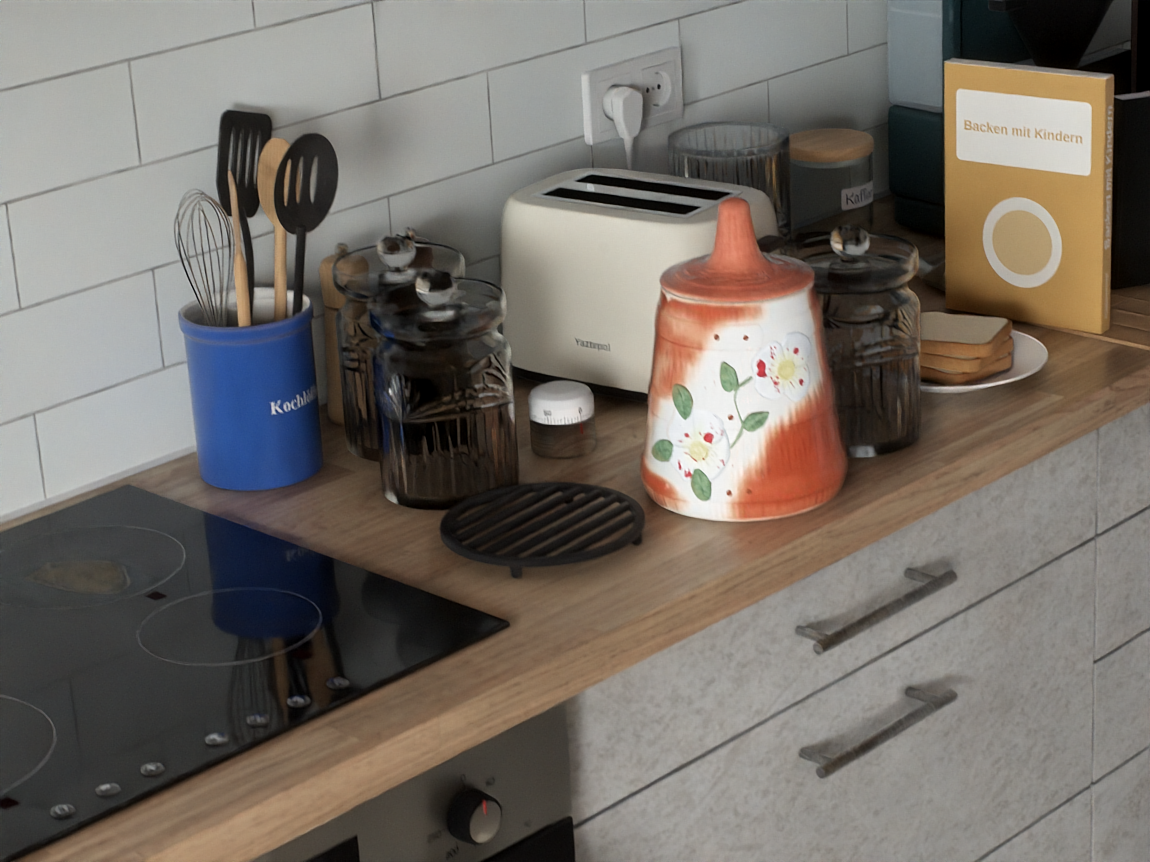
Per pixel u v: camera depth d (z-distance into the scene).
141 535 2.352
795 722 2.400
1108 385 2.598
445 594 2.208
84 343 2.447
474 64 2.734
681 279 2.313
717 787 2.335
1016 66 2.706
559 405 2.469
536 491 2.382
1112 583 2.759
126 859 1.815
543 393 2.483
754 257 2.311
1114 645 2.788
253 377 2.414
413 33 2.664
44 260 2.395
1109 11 3.573
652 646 2.164
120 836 1.846
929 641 2.531
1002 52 3.070
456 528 2.304
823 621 2.399
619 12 2.876
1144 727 2.872
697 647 2.272
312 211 2.411
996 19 3.049
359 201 2.658
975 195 2.772
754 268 2.306
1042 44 2.971
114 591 2.237
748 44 3.043
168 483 2.486
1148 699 2.865
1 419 2.397
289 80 2.559
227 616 2.176
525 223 2.631
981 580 2.575
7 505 2.421
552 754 2.122
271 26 2.529
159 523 2.376
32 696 2.053
